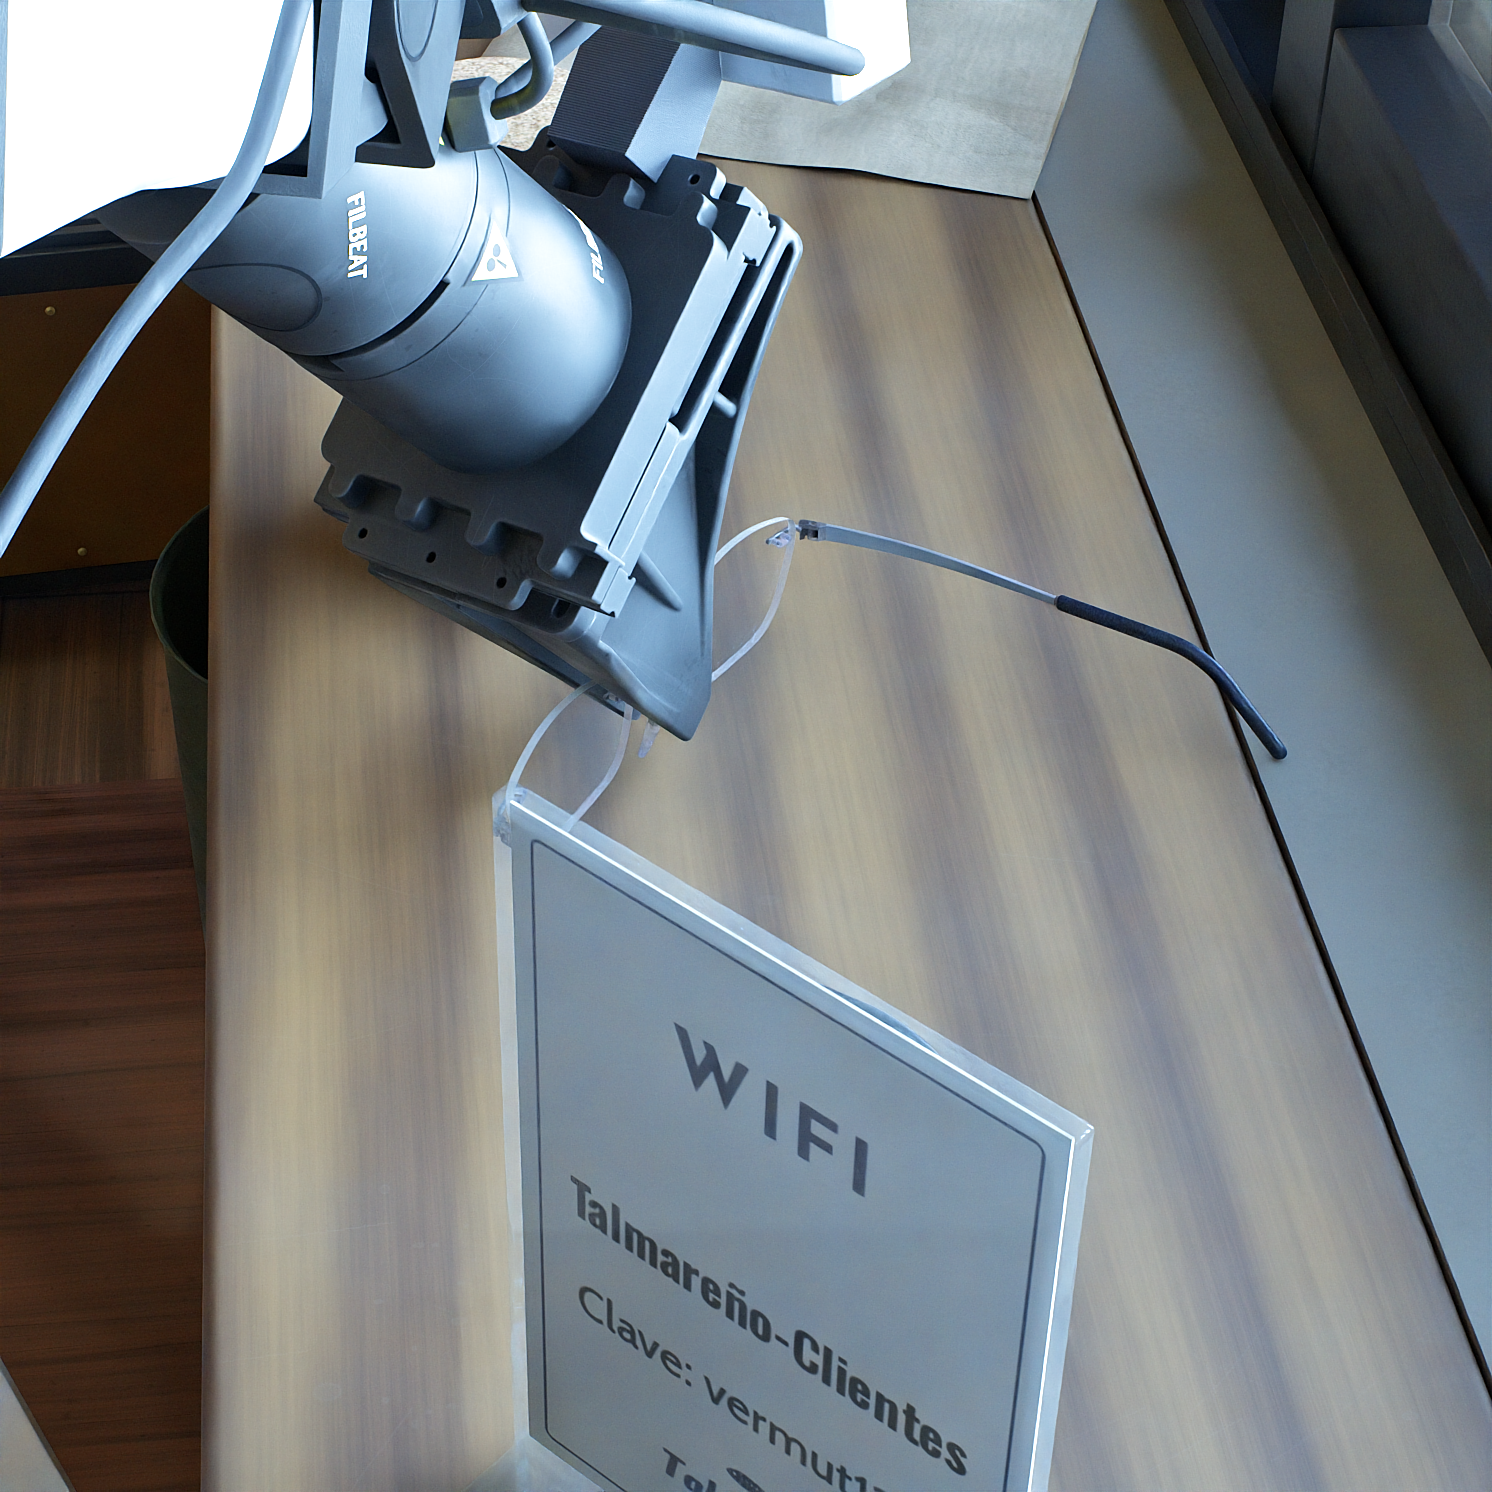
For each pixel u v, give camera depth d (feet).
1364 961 2.263
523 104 1.917
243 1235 2.040
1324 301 2.903
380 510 2.195
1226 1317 2.007
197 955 7.012
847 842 2.348
